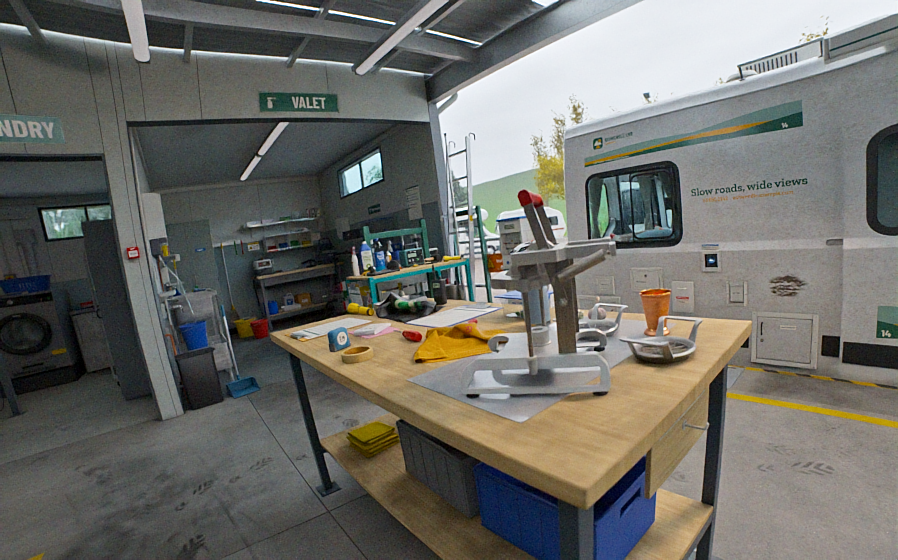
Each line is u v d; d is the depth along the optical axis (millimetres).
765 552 1031
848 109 1791
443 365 975
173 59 2710
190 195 5818
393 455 1582
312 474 1923
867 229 1780
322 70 3531
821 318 2060
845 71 1858
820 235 2019
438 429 670
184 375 2905
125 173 2565
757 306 2362
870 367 1840
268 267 6274
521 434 592
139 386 3393
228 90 3008
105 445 2367
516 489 938
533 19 3065
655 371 737
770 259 2248
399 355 1110
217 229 6131
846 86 1795
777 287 2241
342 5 2643
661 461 663
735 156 2363
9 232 4358
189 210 5823
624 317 1168
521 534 958
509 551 977
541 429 598
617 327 1012
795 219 2119
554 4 2840
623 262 3133
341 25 2743
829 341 2040
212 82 2918
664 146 2767
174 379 2832
